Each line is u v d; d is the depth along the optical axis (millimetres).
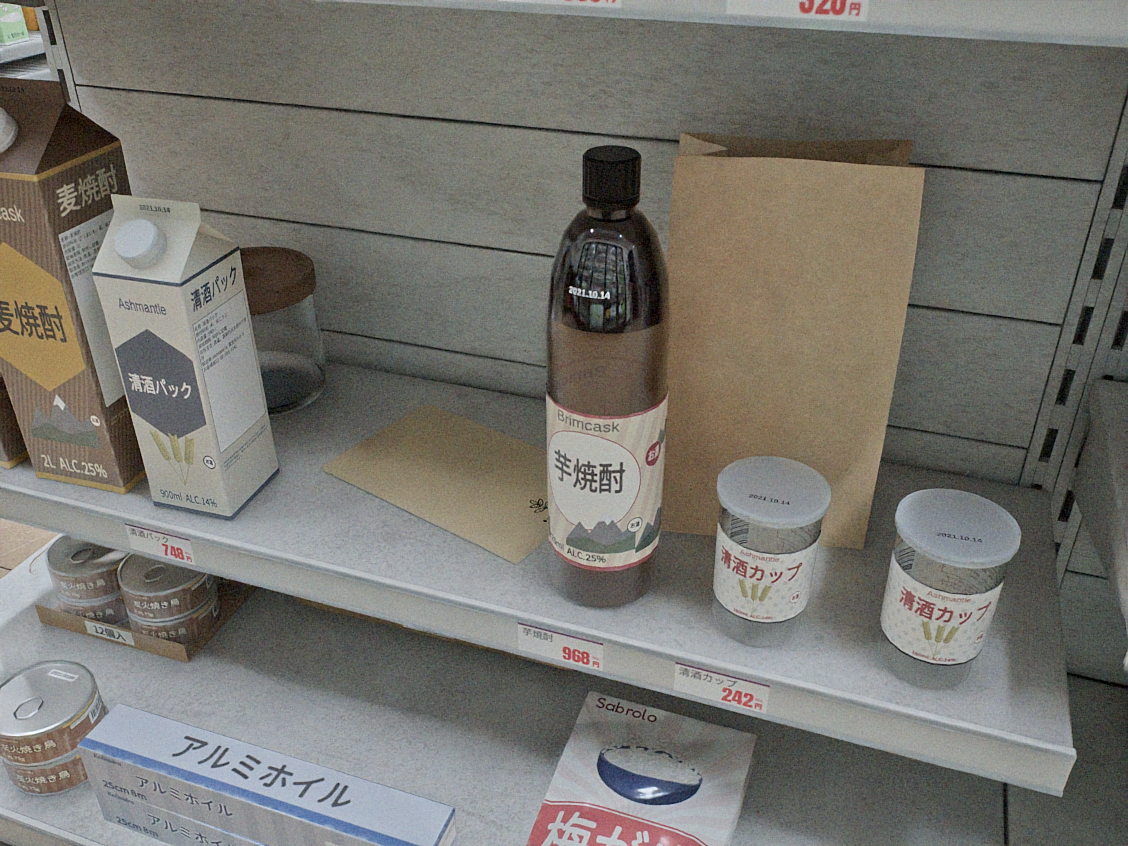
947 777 757
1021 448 769
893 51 665
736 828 719
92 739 688
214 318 682
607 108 751
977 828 719
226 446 719
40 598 934
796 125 709
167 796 675
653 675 633
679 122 737
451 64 776
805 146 641
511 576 686
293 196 887
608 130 759
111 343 729
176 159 911
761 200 616
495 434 840
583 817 662
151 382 693
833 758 773
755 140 647
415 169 832
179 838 697
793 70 692
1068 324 711
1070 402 737
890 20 409
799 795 743
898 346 629
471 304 877
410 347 923
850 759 772
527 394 903
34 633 893
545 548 712
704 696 626
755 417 672
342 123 834
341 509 753
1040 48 635
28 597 935
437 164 822
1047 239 689
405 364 934
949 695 592
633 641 628
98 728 696
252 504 759
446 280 874
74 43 889
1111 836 713
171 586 849
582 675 848
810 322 636
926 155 689
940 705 586
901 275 609
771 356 652
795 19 421
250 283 825
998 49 644
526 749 781
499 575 687
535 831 666
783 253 625
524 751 779
